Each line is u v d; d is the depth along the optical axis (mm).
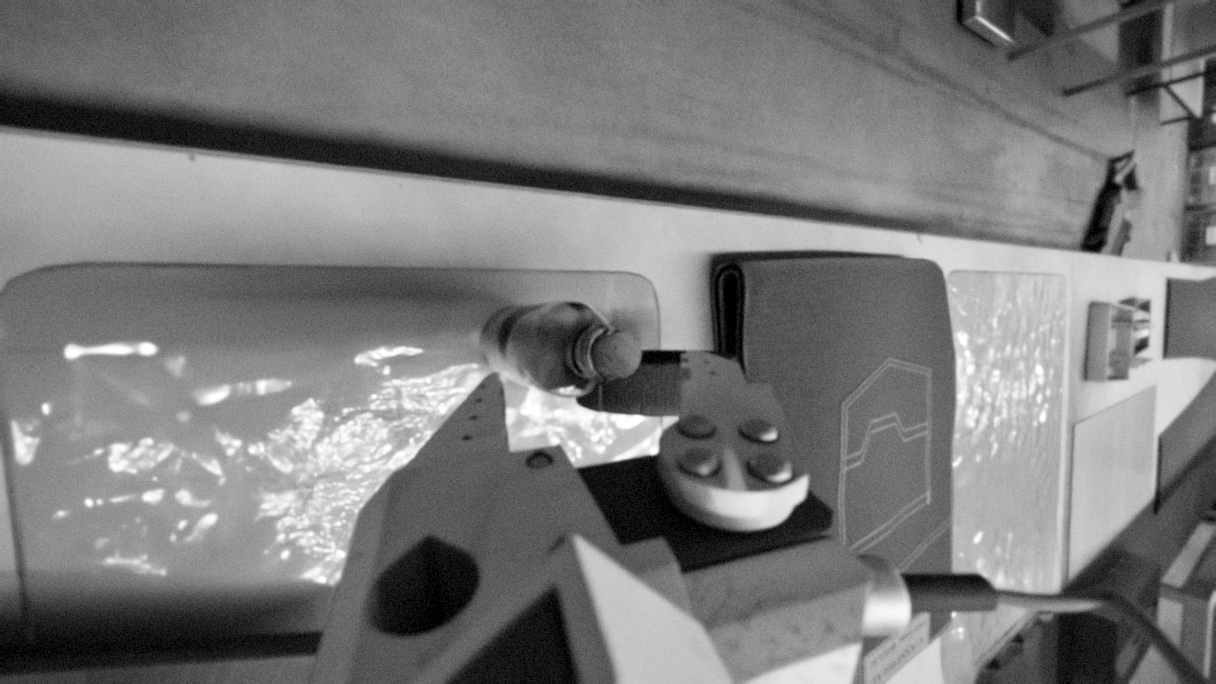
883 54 1844
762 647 52
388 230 209
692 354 145
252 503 187
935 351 416
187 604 178
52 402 157
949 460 449
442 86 979
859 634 55
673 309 298
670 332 298
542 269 249
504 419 104
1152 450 1040
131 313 166
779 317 307
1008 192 2542
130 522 168
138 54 737
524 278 244
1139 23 3785
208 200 176
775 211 1547
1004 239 2541
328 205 197
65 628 161
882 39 1836
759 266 295
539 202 247
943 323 422
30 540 156
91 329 161
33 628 157
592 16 1158
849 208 1767
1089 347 755
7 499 153
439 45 973
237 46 801
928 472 425
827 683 55
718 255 317
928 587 69
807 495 72
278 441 191
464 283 228
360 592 53
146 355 168
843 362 346
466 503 65
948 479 449
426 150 968
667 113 1294
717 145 1397
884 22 1838
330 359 199
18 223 152
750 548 62
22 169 151
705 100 1365
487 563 55
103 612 166
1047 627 717
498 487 68
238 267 182
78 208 159
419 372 218
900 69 1914
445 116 985
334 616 54
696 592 57
